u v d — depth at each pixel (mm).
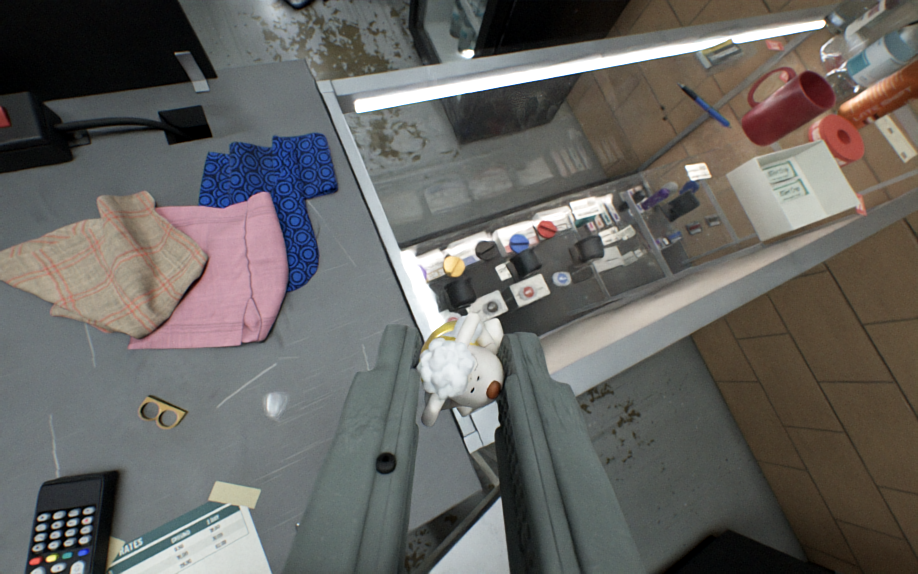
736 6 1094
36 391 325
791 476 1470
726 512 1498
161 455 335
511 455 91
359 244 431
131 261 344
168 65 402
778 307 1287
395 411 76
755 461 1593
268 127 440
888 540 1232
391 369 87
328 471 63
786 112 589
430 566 482
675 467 1493
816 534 1460
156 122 398
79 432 325
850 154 675
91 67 374
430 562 493
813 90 602
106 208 349
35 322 337
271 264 380
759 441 1546
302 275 400
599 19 1212
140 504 323
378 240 438
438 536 1220
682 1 1221
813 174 648
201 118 444
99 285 349
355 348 400
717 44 680
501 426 103
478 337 125
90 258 355
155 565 315
